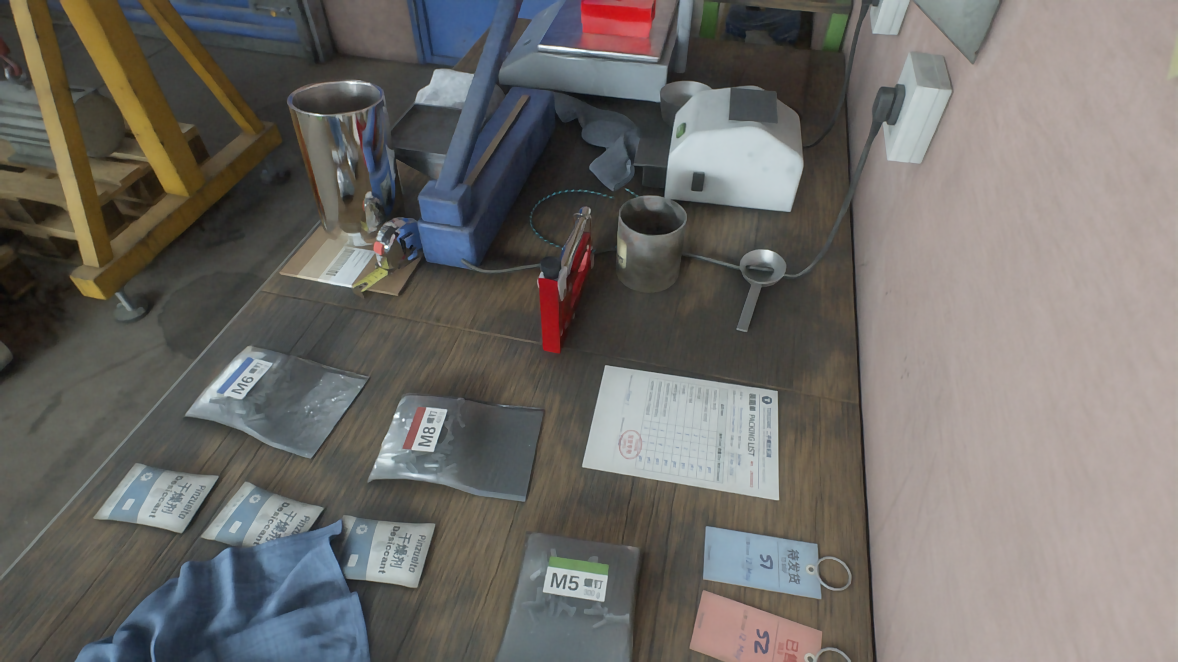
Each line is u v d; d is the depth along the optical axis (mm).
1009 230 478
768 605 614
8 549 1532
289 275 922
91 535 655
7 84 2061
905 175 779
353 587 621
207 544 650
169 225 2093
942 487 511
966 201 571
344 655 577
